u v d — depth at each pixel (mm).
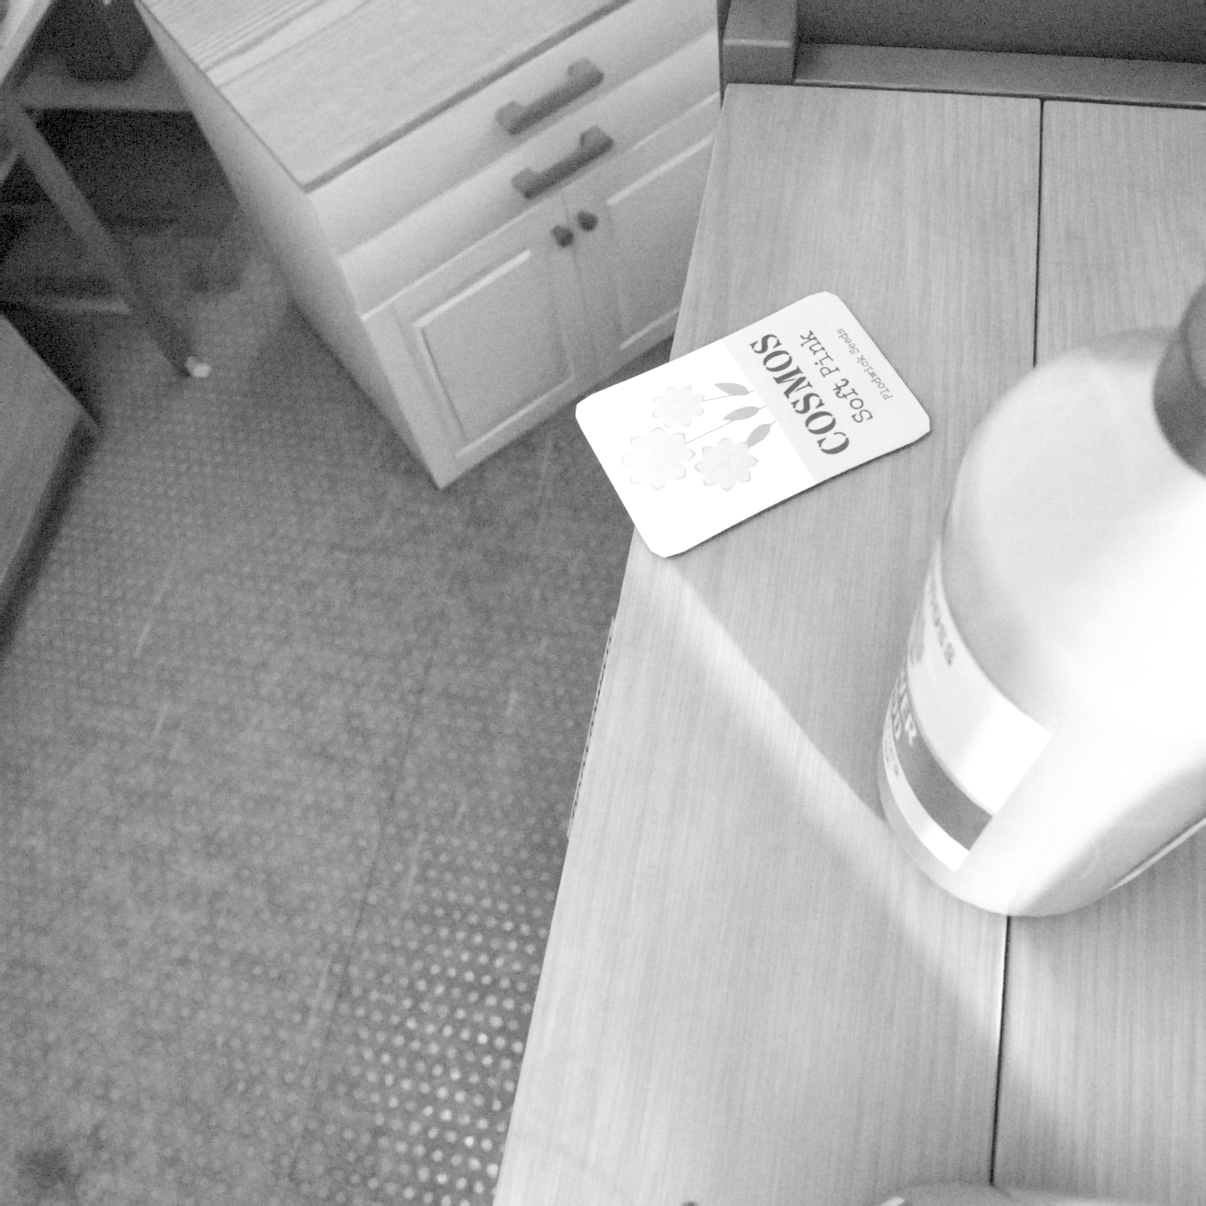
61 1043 1838
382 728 2015
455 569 2137
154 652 2139
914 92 513
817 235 482
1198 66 500
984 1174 324
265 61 1649
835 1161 330
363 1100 1746
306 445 2306
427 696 2031
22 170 2684
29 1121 1789
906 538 415
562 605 2077
